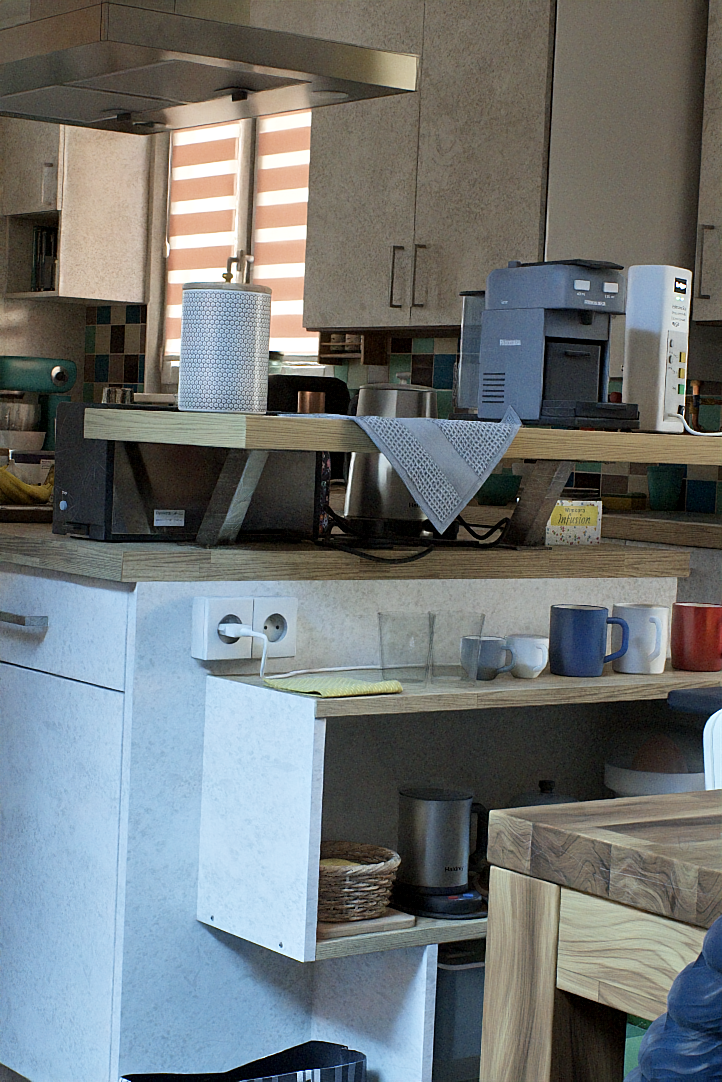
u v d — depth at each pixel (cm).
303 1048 285.3
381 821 301.5
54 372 734.5
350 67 348.7
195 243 707.4
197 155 706.5
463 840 286.9
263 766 271.3
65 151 709.0
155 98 379.0
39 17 374.2
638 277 317.4
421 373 606.9
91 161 715.0
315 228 589.3
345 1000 290.1
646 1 480.5
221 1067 288.3
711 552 433.6
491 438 273.3
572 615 298.2
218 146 696.2
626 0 485.8
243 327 274.4
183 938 283.1
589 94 495.6
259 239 676.7
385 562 296.4
